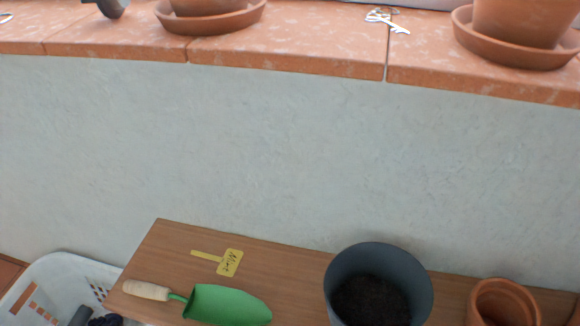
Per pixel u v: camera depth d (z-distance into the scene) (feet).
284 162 1.841
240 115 1.703
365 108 1.504
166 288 1.991
